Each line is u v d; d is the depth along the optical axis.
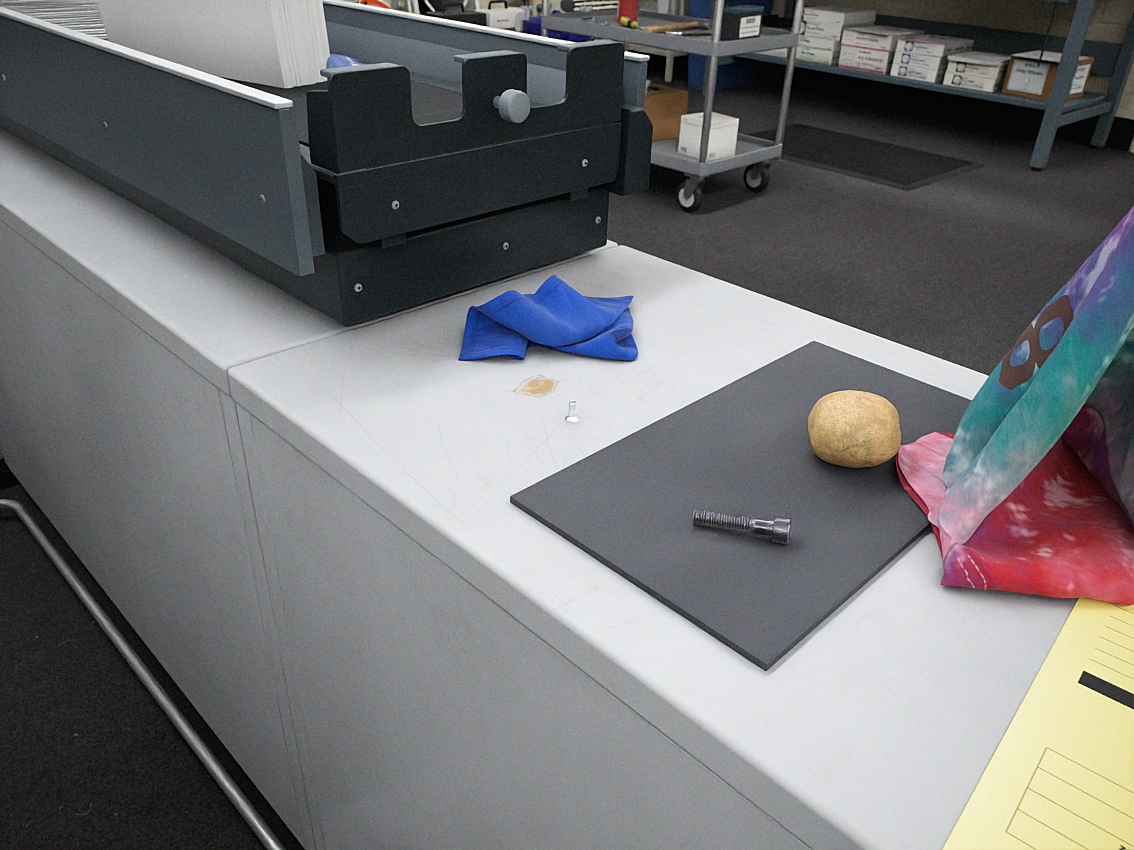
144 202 0.820
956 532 0.424
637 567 0.416
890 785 0.322
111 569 1.100
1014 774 0.328
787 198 3.077
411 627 0.515
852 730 0.343
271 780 0.880
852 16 4.153
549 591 0.406
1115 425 0.456
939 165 3.508
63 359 0.906
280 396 0.553
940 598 0.411
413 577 0.491
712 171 2.802
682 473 0.486
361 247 0.609
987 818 0.311
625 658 0.372
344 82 0.534
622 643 0.379
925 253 2.632
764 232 2.750
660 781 0.383
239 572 0.720
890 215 2.946
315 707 0.697
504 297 0.601
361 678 0.602
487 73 0.605
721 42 2.591
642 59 0.711
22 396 1.134
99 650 1.170
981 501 0.417
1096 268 0.417
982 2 4.113
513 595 0.415
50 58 0.766
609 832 0.430
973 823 0.310
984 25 4.139
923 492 0.471
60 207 0.854
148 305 0.664
